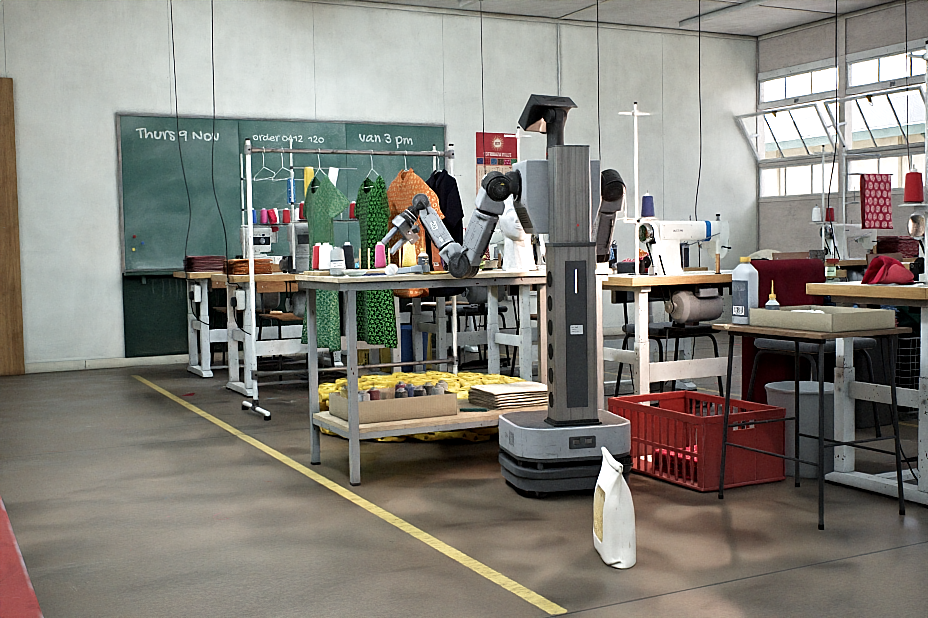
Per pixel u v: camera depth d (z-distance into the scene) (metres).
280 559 3.213
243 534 3.500
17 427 5.706
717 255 5.240
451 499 3.927
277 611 2.756
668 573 3.010
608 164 10.498
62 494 4.120
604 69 10.431
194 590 2.937
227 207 8.827
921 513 3.607
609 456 3.205
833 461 4.191
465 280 4.349
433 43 9.611
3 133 8.008
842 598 2.775
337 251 4.230
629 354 5.221
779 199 11.059
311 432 4.585
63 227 8.286
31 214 8.180
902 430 5.146
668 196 10.836
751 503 3.786
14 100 8.093
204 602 2.836
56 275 8.278
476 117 9.834
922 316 3.665
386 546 3.331
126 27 8.431
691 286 5.383
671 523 3.539
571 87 10.273
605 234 4.269
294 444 5.072
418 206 4.221
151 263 8.574
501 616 2.689
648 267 5.370
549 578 2.985
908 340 5.398
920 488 3.698
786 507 3.721
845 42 10.197
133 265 8.512
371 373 7.472
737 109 11.184
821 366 3.432
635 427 4.514
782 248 11.064
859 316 3.463
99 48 8.348
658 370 5.163
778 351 4.970
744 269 3.784
